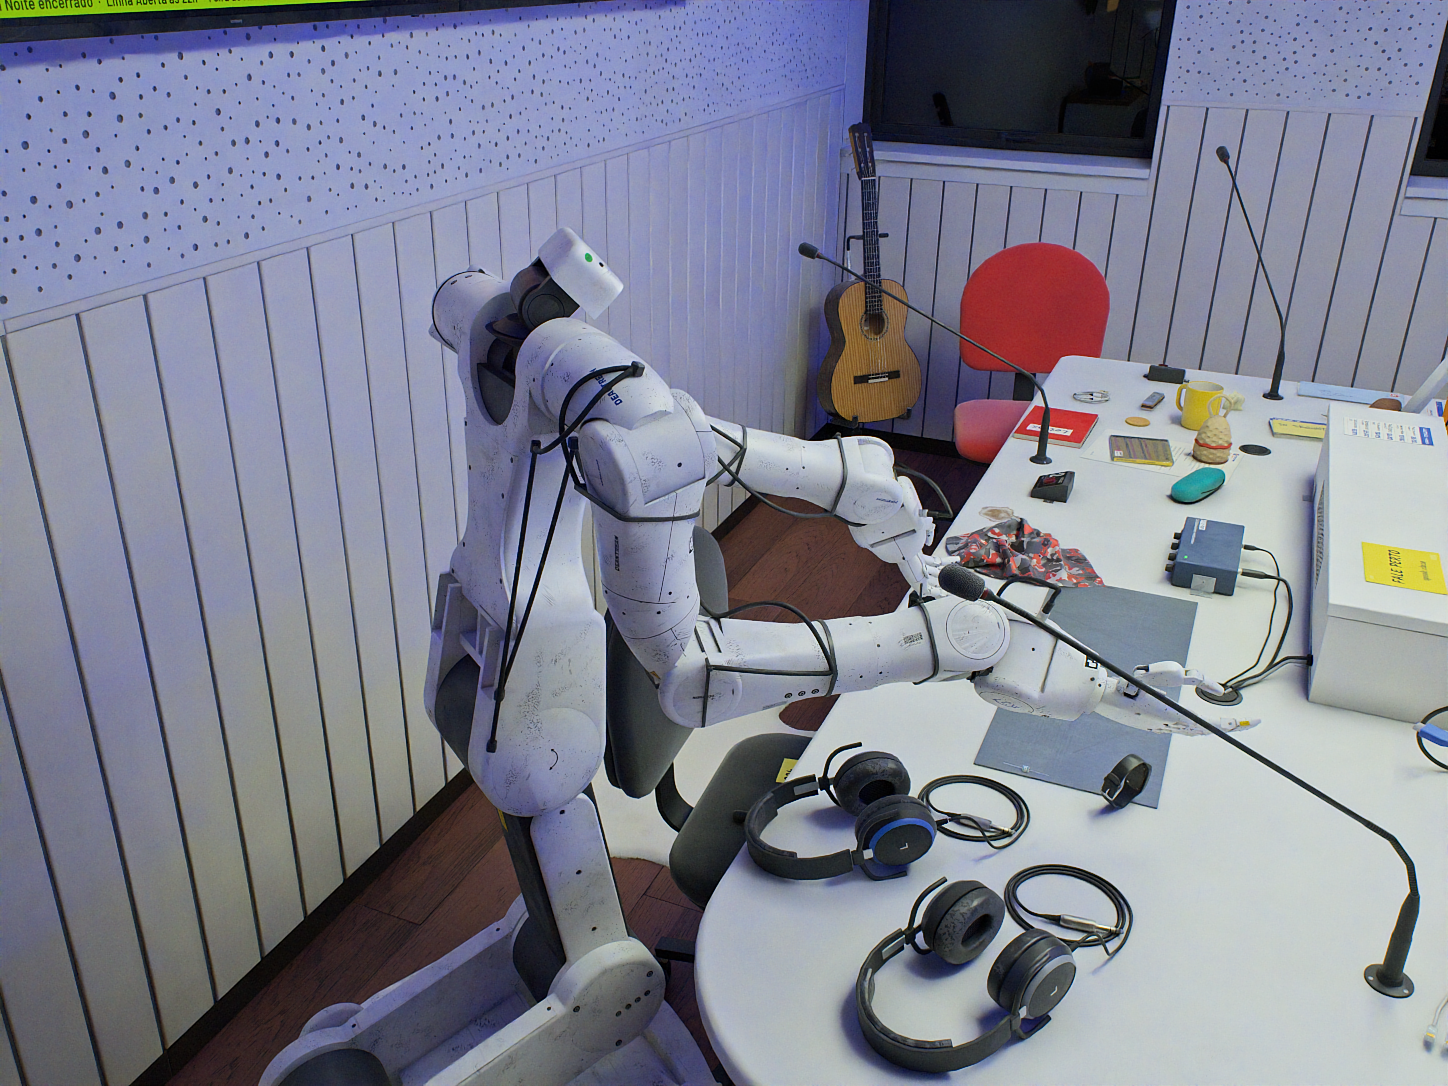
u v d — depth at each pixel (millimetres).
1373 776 1715
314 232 2133
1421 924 1458
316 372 2195
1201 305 4280
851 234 4665
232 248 1972
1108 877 1522
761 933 1429
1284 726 1821
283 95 2014
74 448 1767
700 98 3414
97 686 1879
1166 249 4256
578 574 1427
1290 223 4081
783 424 4518
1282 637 2042
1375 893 1504
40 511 1737
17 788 1783
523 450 1324
